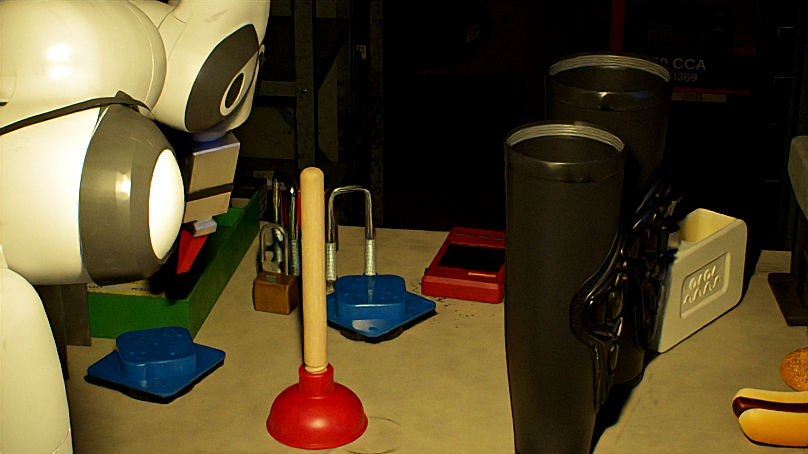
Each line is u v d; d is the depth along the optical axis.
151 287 2.028
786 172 3.693
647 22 5.359
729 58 5.681
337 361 1.870
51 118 1.042
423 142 5.332
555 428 1.622
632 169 1.686
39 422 1.012
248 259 2.112
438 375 1.841
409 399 1.793
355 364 1.864
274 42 3.647
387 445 1.708
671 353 1.888
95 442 1.713
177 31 1.405
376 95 4.374
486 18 5.339
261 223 2.214
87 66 1.089
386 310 1.890
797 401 1.718
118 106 1.058
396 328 1.913
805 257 1.942
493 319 1.963
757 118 4.077
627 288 1.745
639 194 1.701
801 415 1.681
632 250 1.718
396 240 2.165
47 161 1.019
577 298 1.557
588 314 1.561
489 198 4.944
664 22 5.350
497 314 1.975
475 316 1.970
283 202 3.725
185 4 1.419
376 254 2.126
